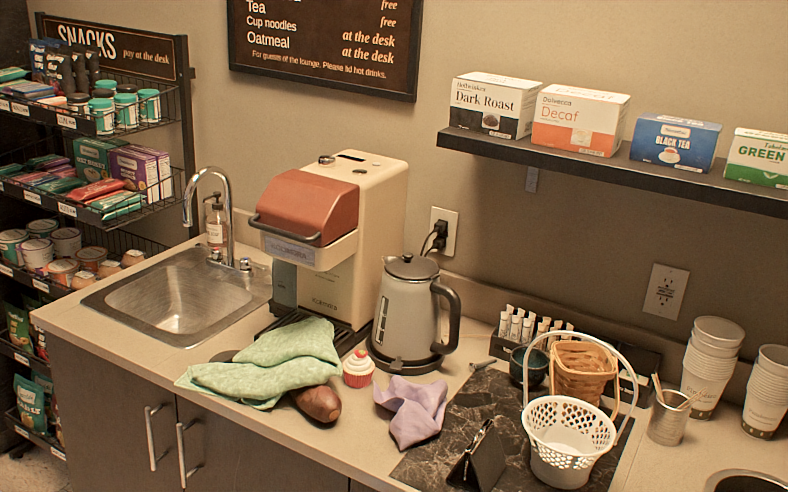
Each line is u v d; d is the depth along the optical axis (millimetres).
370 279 1531
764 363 1274
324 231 1311
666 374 1484
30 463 2429
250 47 1781
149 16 1942
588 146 1270
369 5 1567
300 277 1567
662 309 1455
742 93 1251
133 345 1513
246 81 1839
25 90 1860
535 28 1403
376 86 1627
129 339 1534
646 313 1482
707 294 1402
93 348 1520
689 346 1340
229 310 1821
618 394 1324
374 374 1461
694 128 1185
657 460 1259
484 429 1171
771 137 1145
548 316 1584
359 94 1671
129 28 1920
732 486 1242
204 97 1937
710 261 1378
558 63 1403
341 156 1560
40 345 2146
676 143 1207
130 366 1468
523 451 1262
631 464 1247
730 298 1382
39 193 1885
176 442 1511
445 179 1627
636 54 1322
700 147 1189
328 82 1684
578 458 1231
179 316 1903
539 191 1515
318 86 1725
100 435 1675
